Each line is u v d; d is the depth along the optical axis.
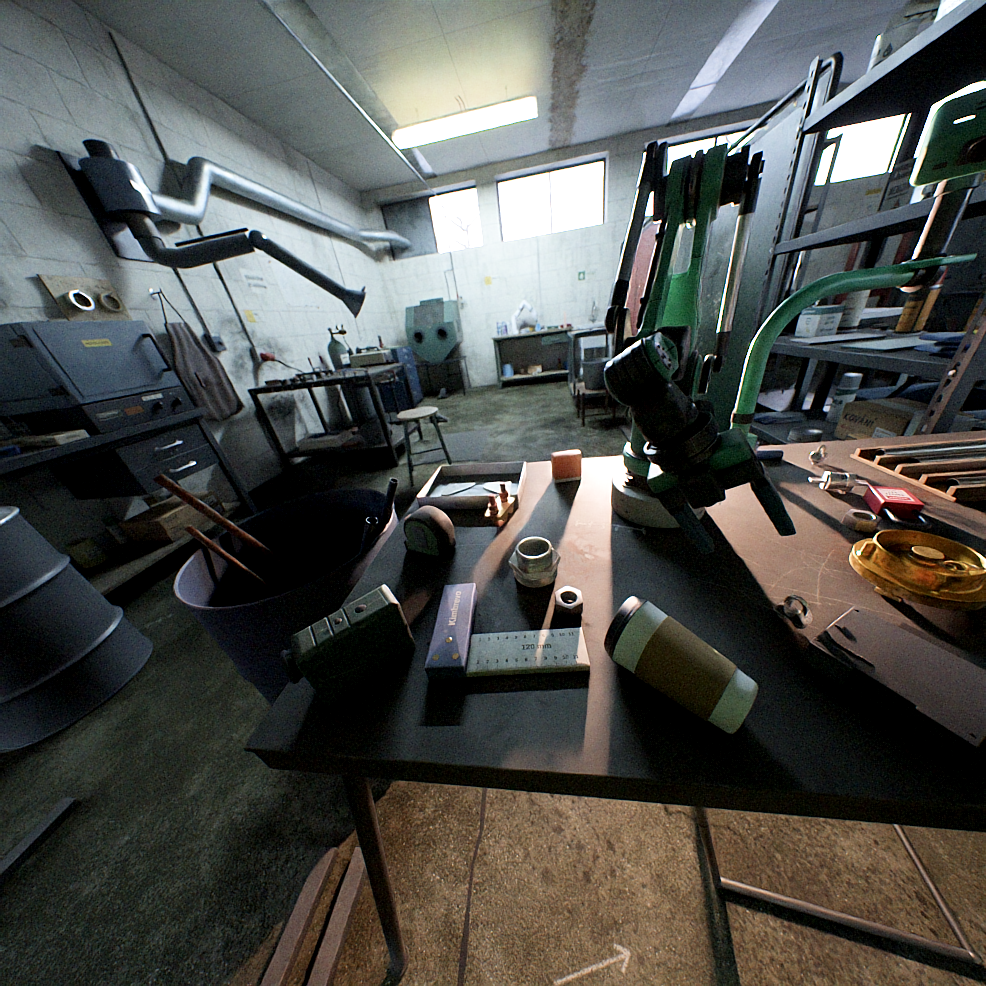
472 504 0.599
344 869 0.767
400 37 2.560
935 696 0.233
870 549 0.352
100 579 1.695
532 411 4.244
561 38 2.776
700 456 0.252
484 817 0.816
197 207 2.485
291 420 3.534
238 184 2.850
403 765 0.270
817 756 0.232
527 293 5.600
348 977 0.636
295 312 3.678
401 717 0.292
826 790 0.217
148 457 1.774
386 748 0.272
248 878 0.774
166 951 0.693
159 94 2.449
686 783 0.229
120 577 1.688
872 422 1.152
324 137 3.644
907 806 0.214
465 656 0.317
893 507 0.436
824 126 1.127
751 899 0.657
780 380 4.061
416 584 0.444
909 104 1.057
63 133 1.936
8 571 1.039
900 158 1.179
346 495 0.979
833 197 4.618
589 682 0.299
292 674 0.279
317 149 3.863
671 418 0.248
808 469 0.581
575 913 0.669
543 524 0.533
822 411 1.568
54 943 0.722
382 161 4.312
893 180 1.153
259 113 3.147
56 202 1.893
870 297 5.127
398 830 0.816
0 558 1.026
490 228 5.214
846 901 0.641
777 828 0.738
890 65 0.859
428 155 4.332
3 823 0.935
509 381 6.371
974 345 0.720
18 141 1.765
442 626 0.351
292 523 0.964
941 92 1.009
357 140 3.800
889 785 0.215
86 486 1.783
